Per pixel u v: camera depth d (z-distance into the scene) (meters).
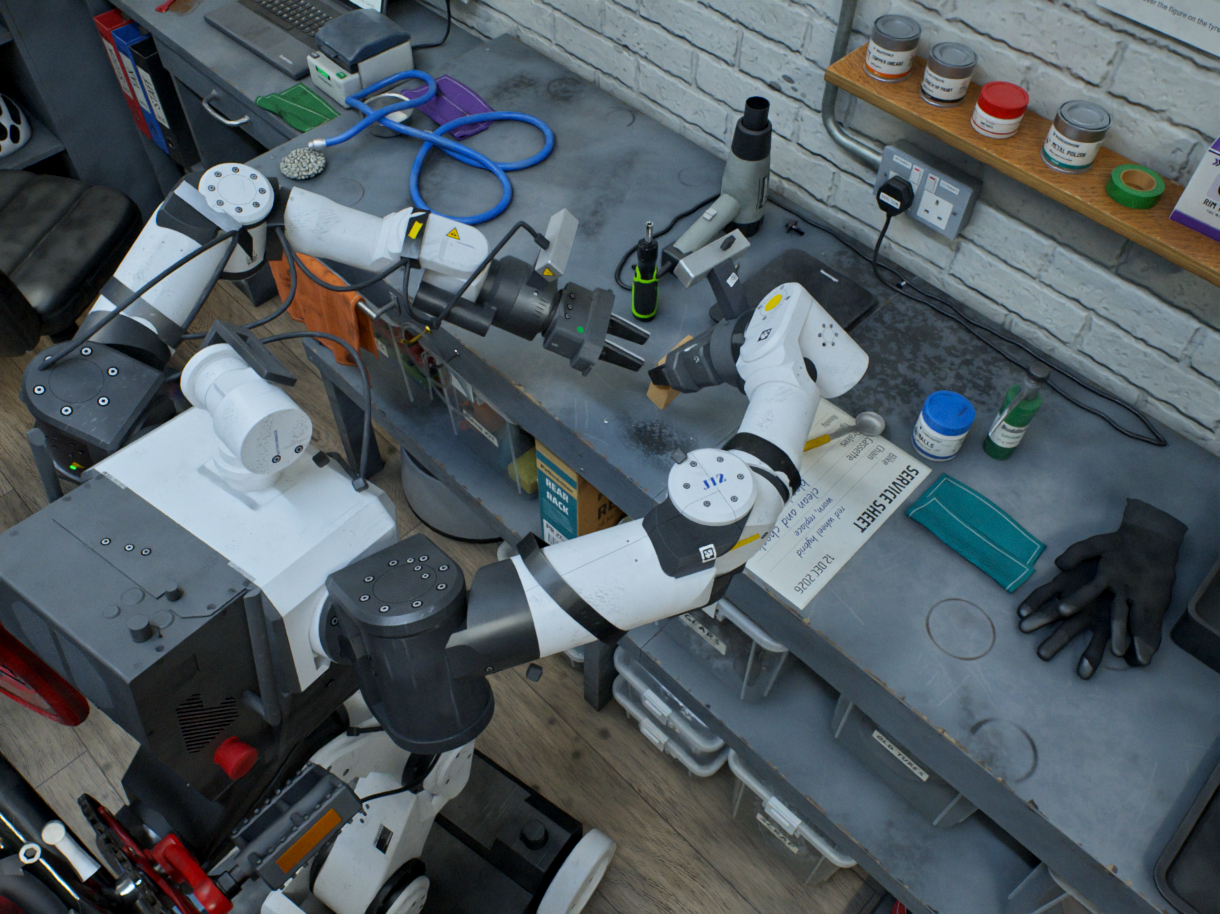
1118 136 1.242
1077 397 1.451
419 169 1.735
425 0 2.178
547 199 1.708
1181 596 1.252
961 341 1.517
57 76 2.537
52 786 2.032
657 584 0.850
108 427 0.936
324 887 1.617
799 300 1.016
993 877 1.472
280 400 0.823
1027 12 1.236
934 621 1.228
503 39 2.012
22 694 1.283
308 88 1.983
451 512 2.319
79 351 0.959
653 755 2.090
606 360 1.271
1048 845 1.110
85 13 2.496
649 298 1.489
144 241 1.055
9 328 1.915
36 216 2.149
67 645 0.784
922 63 1.368
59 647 0.801
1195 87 1.142
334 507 0.892
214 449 0.885
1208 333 1.300
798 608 1.237
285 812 0.740
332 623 0.856
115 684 0.763
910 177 1.457
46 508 0.851
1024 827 1.126
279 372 0.840
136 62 2.394
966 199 1.409
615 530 0.876
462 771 1.512
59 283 2.027
